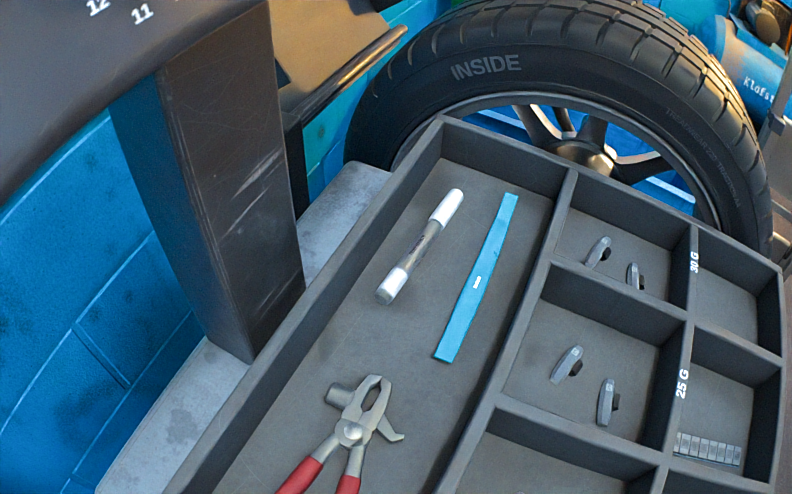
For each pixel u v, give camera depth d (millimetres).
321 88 699
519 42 433
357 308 404
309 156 1090
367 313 401
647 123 412
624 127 440
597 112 446
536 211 477
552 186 475
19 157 106
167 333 830
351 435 322
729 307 399
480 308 405
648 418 326
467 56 473
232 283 299
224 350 400
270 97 259
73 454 641
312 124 1043
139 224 671
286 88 673
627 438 323
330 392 341
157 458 332
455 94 512
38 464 553
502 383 309
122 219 632
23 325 494
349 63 752
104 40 122
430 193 490
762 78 1725
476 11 480
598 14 408
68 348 593
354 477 302
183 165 219
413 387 360
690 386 347
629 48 377
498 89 480
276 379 335
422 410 348
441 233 456
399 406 350
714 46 1837
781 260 1150
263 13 220
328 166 1197
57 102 113
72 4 106
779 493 890
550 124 684
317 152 1117
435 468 318
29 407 526
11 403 490
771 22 1487
